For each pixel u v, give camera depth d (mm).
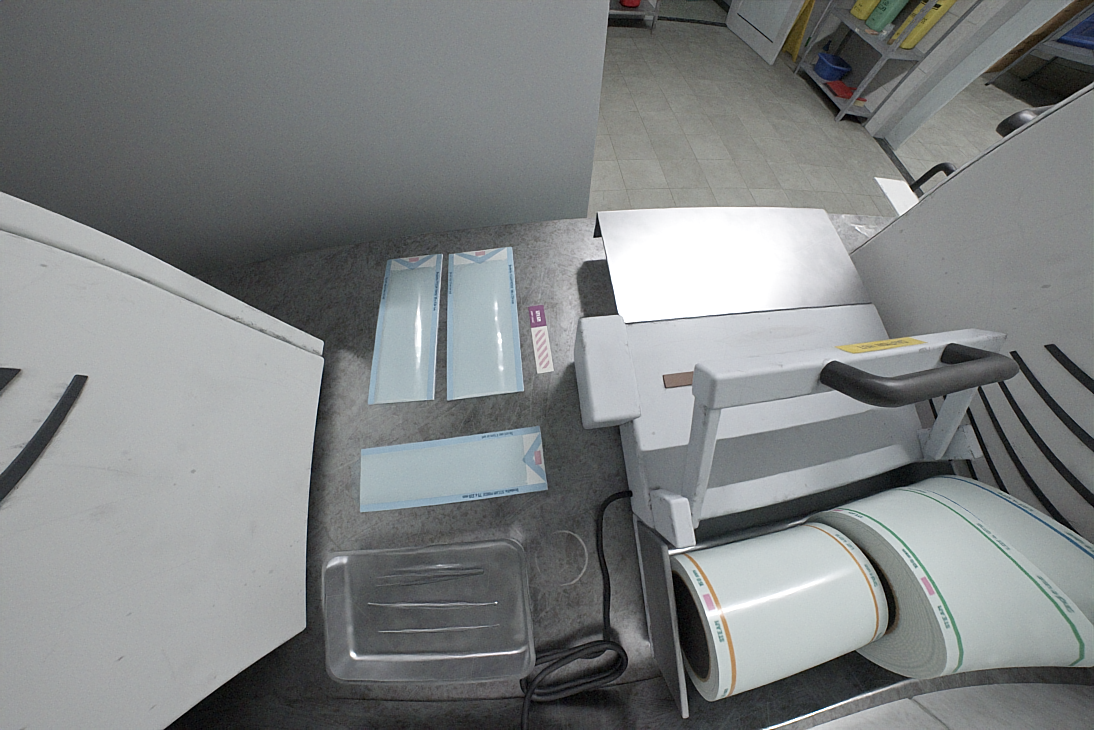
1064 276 166
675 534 183
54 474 115
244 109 259
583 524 296
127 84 217
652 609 236
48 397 116
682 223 330
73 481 119
